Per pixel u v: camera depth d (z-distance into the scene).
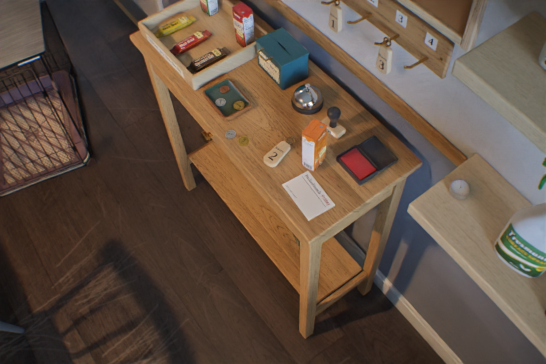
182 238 2.002
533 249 0.803
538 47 0.665
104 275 1.933
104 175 2.176
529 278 0.873
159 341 1.789
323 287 1.659
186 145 2.236
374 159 1.178
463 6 0.822
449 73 0.969
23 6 1.771
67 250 1.995
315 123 1.091
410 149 1.235
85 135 2.198
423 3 0.902
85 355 1.767
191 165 2.179
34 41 1.652
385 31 1.043
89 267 1.952
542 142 0.594
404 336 1.755
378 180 1.152
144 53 1.410
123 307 1.862
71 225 2.054
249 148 1.214
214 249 1.971
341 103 1.274
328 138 1.219
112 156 2.226
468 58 0.655
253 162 1.193
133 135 2.281
